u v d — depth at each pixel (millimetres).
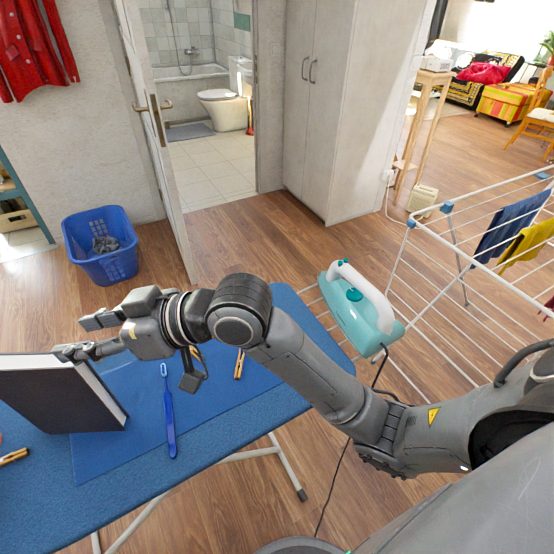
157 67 4262
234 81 3846
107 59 1782
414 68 2014
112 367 664
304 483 1253
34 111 1757
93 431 564
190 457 545
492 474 88
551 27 4805
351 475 1279
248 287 340
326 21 1800
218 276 2104
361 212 2678
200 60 4468
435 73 2184
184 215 2620
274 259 2250
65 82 1697
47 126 1828
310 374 376
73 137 1926
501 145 4083
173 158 3429
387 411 445
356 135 2135
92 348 364
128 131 2060
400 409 445
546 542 71
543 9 4803
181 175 3142
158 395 622
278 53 2224
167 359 681
